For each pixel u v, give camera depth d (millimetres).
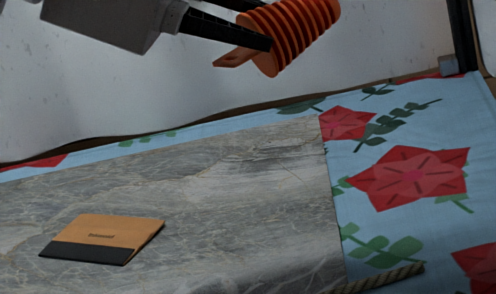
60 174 1234
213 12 1252
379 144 1131
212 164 1172
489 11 1175
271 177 1116
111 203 1143
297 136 1187
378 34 1253
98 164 1236
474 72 1237
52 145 1305
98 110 1290
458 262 909
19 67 1263
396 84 1254
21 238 1117
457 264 907
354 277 925
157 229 1063
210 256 1004
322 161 1122
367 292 901
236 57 826
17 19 1246
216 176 1145
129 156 1236
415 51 1262
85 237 1078
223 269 979
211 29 791
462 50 1229
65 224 1123
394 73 1272
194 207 1095
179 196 1123
